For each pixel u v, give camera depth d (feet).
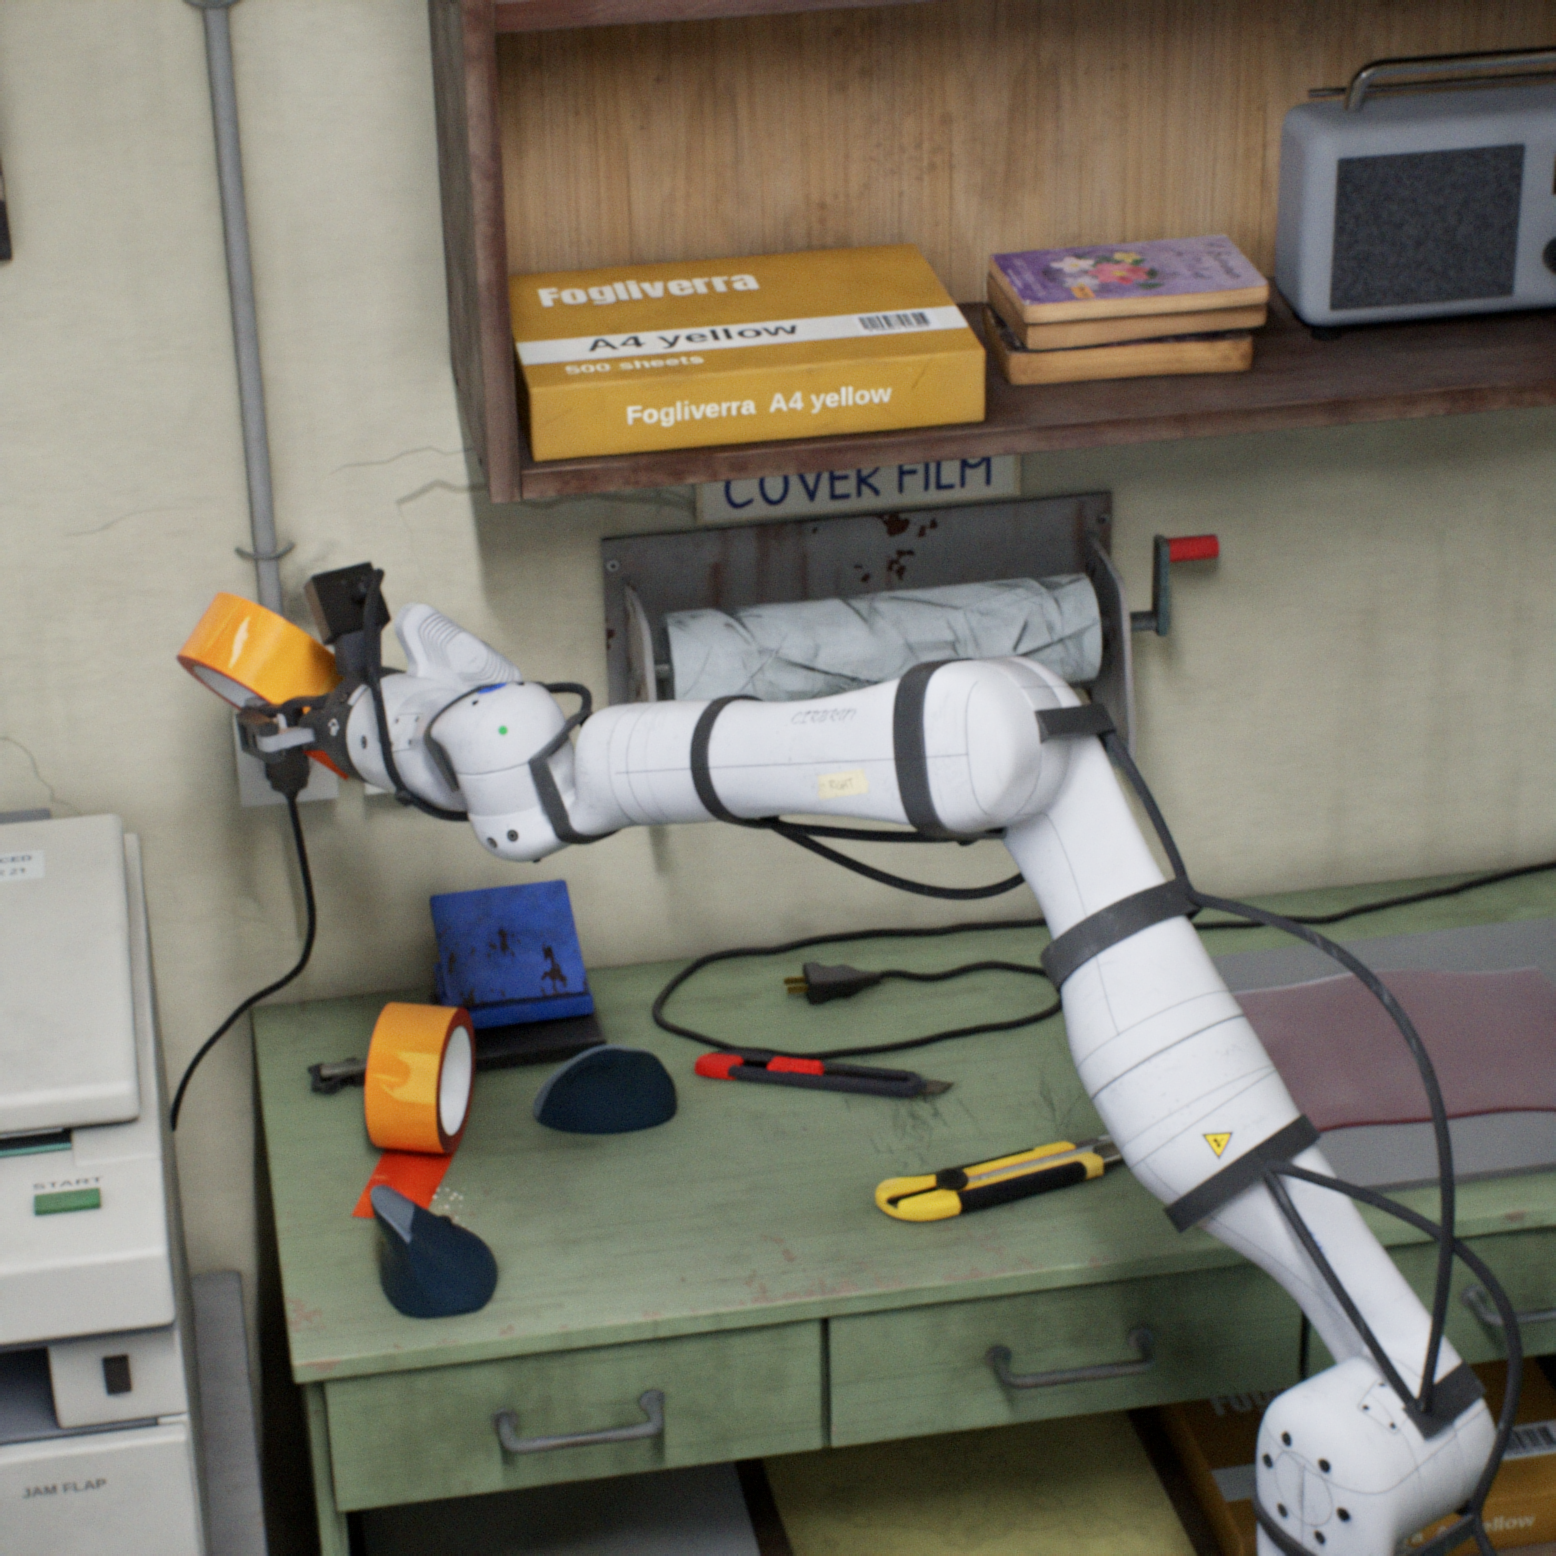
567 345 7.975
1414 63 8.175
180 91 8.094
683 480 7.878
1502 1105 8.607
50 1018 7.800
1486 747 9.494
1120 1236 8.228
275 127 8.169
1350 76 8.548
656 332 8.033
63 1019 7.795
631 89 8.255
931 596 8.717
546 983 8.916
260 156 8.194
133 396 8.400
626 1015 9.101
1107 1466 9.581
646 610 8.861
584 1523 9.454
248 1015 9.205
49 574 8.565
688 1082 8.826
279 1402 9.769
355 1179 8.492
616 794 6.793
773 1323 8.063
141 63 8.050
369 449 8.563
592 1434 8.005
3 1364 7.736
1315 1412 6.024
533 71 8.195
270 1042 9.025
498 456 7.769
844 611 8.958
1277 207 8.668
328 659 7.923
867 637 8.639
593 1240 8.258
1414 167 8.149
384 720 7.224
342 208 8.283
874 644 8.747
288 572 8.670
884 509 8.872
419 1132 8.418
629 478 7.853
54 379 8.348
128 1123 7.645
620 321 8.096
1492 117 8.179
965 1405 8.294
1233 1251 8.195
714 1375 8.129
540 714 6.946
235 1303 9.403
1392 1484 5.979
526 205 8.336
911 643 8.761
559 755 6.979
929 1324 8.170
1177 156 8.564
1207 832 9.462
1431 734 9.445
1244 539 9.085
